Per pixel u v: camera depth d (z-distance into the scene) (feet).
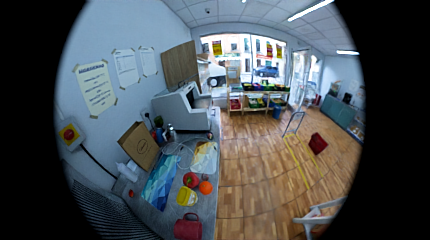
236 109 7.186
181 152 1.606
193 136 2.001
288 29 2.743
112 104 0.809
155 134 1.831
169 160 1.421
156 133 1.746
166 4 1.638
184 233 0.273
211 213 0.605
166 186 0.936
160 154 1.545
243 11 2.840
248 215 1.435
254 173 2.987
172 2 1.671
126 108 1.220
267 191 1.979
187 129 2.118
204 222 0.494
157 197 0.725
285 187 1.652
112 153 0.666
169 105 1.809
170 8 2.030
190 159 1.448
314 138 1.935
